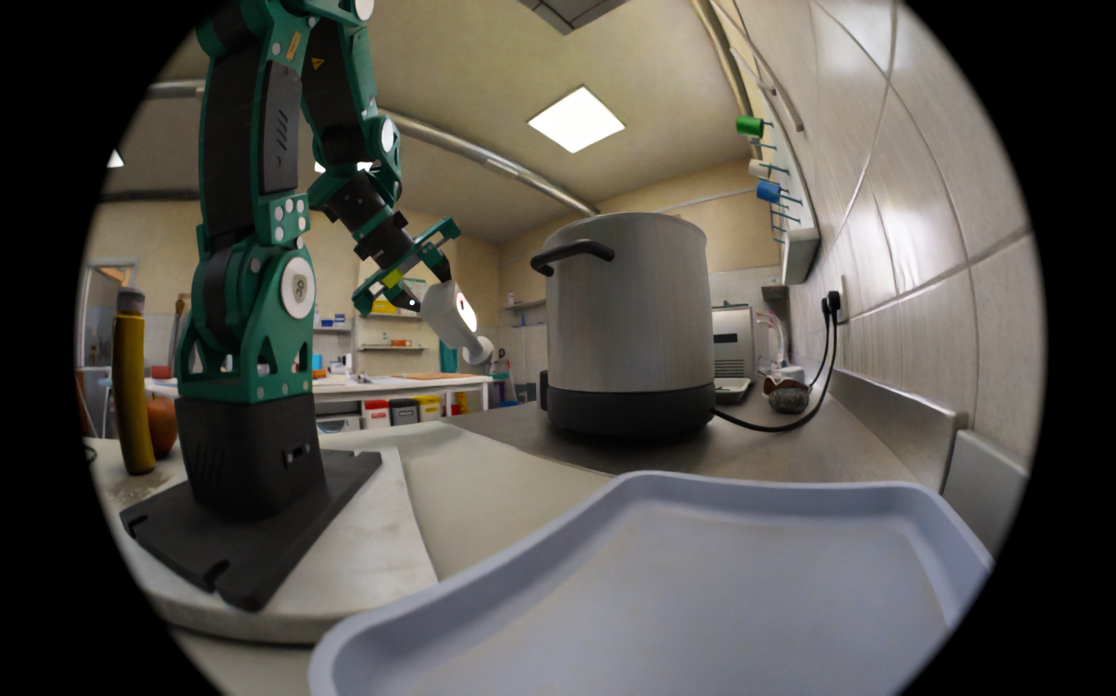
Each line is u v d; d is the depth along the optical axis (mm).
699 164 2358
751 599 69
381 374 2855
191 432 58
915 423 103
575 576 104
